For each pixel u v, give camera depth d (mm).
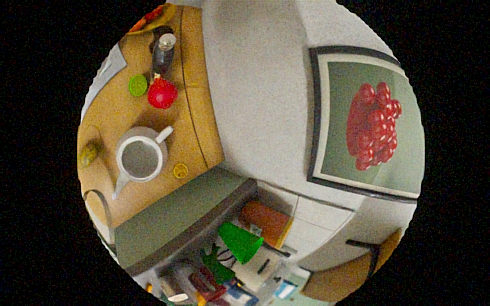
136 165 164
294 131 195
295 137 199
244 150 317
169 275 94
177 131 248
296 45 114
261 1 75
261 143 263
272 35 123
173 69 188
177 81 210
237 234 193
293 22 88
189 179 299
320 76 117
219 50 206
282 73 157
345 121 122
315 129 154
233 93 249
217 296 114
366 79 72
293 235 337
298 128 187
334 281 153
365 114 95
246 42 158
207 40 208
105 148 95
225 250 254
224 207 245
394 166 74
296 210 268
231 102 267
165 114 211
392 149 74
